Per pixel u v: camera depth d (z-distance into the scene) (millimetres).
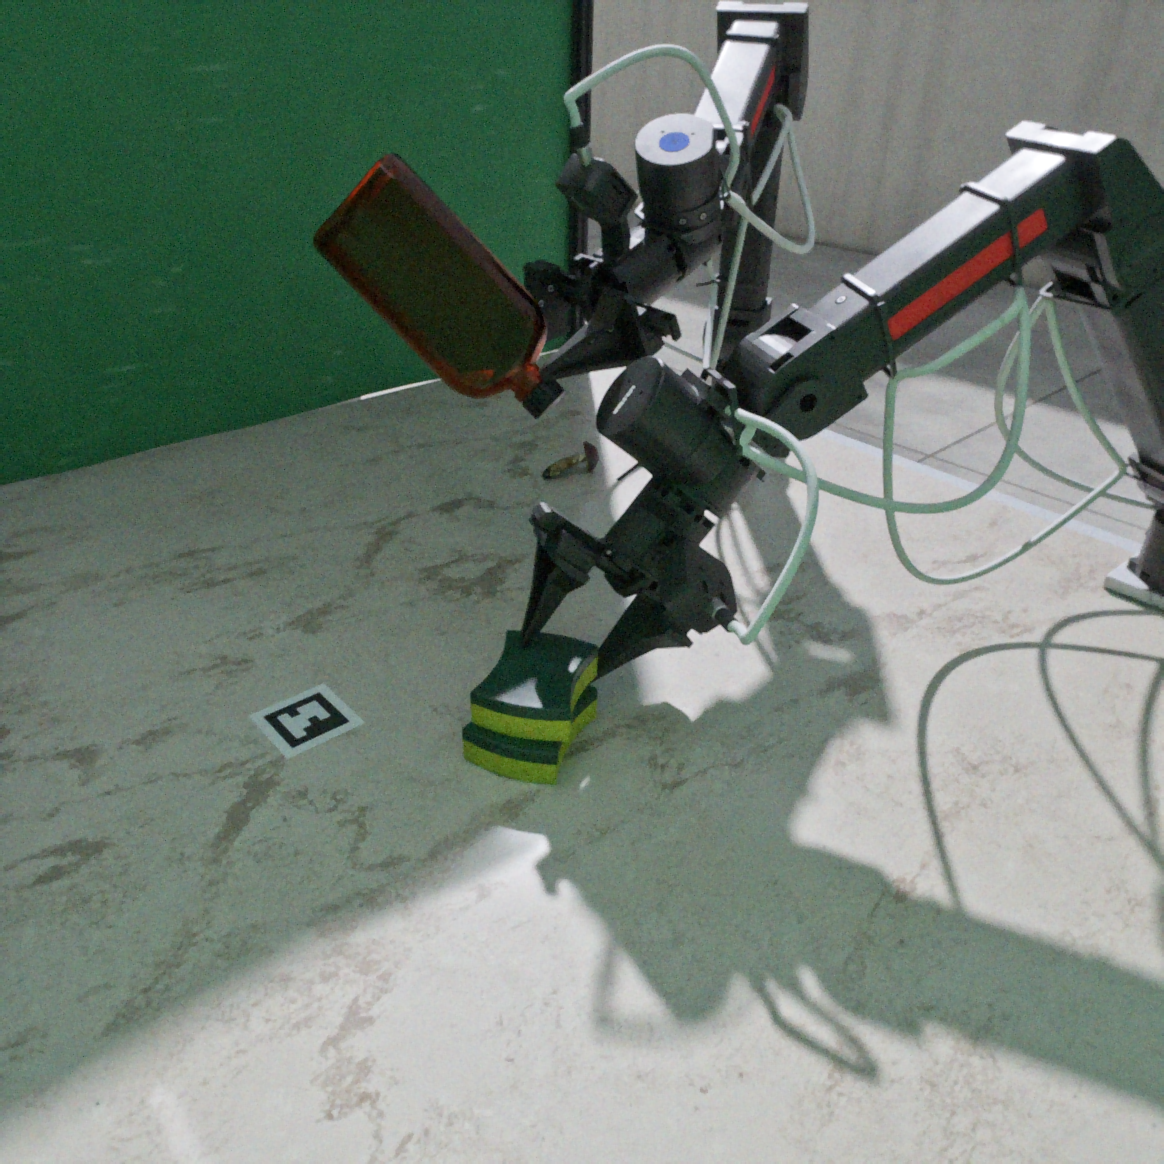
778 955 538
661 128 733
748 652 790
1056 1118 462
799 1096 469
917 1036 498
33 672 746
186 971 521
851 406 649
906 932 553
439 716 711
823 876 588
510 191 1299
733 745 690
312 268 1155
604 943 542
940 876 590
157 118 980
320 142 1102
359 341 1240
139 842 599
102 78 937
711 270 1090
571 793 645
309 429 1175
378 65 1112
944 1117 461
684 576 596
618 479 681
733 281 888
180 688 732
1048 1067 484
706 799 643
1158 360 713
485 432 1179
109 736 684
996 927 558
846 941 547
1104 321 705
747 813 632
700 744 690
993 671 775
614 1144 447
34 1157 436
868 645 802
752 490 1054
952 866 597
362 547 926
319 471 1072
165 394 1100
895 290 621
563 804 636
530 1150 444
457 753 676
